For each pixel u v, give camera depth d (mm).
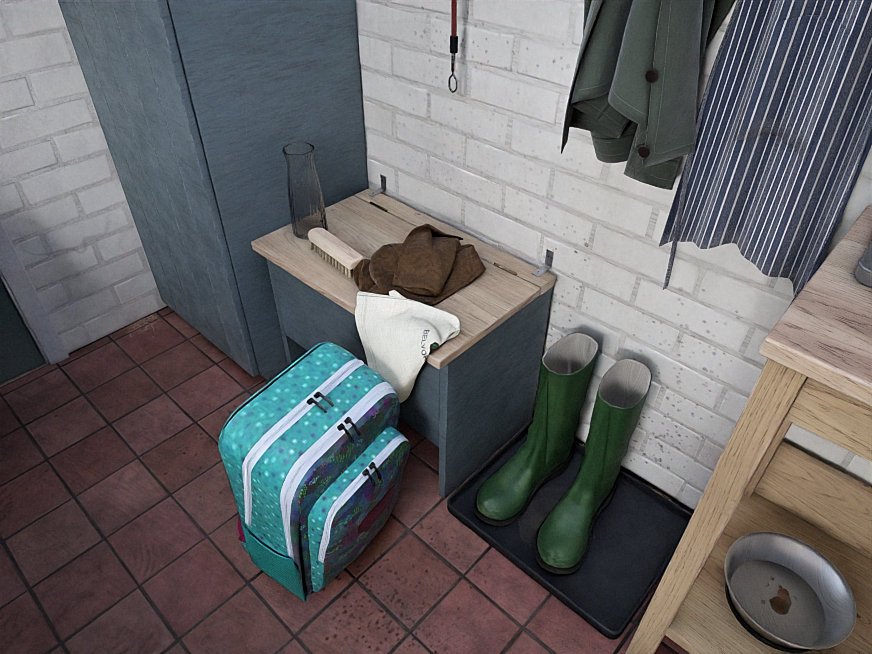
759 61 809
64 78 1453
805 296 674
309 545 1103
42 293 1638
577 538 1267
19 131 1432
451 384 1177
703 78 935
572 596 1225
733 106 880
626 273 1203
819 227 875
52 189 1542
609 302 1265
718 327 1118
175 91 1167
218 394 1652
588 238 1228
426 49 1285
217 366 1738
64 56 1433
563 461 1436
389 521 1359
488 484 1374
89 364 1738
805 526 1130
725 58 847
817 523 1120
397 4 1281
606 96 926
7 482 1429
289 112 1353
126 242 1752
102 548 1300
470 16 1171
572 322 1364
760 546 1063
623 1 800
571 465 1475
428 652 1146
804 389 635
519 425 1550
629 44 807
